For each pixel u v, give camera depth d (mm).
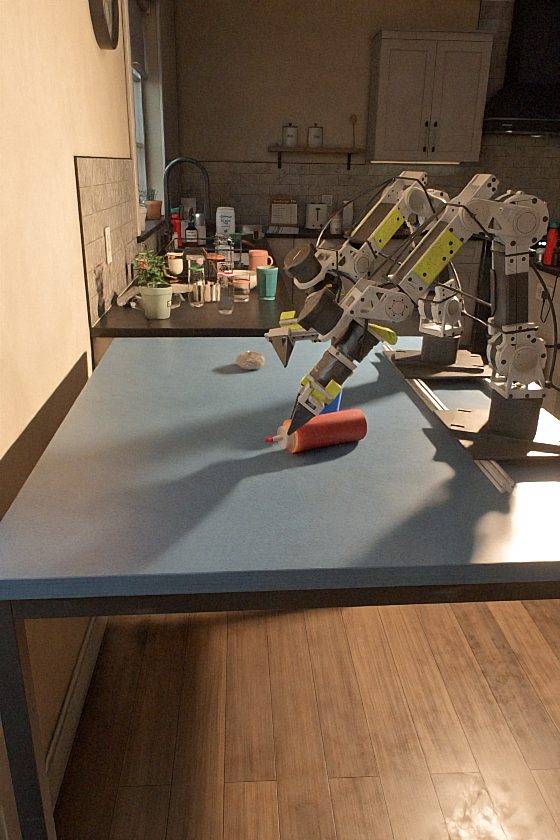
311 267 1299
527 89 4744
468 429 1196
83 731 1717
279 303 2349
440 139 4816
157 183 3960
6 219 1264
